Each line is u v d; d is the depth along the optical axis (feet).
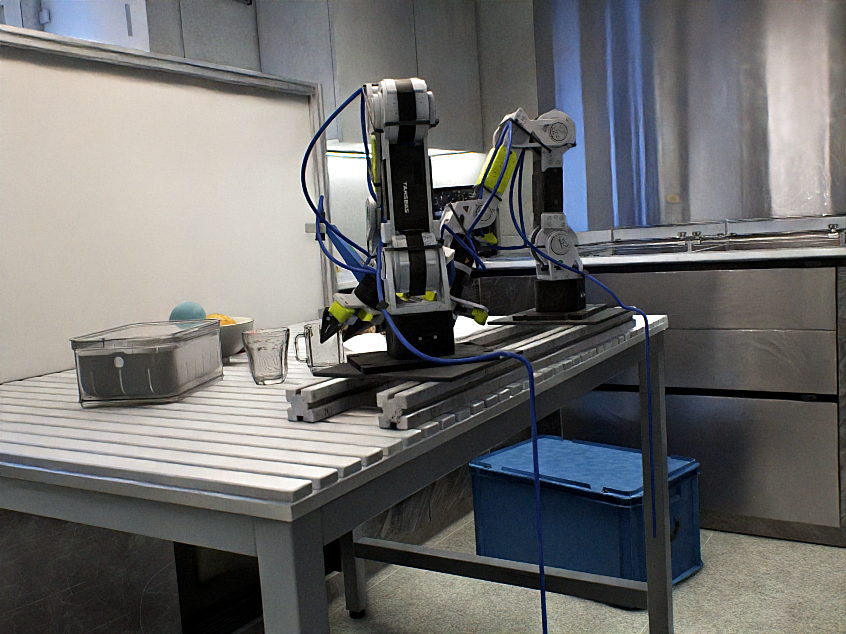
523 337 4.935
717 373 8.720
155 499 2.676
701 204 10.779
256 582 7.078
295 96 7.044
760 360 8.472
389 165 3.531
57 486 2.988
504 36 11.976
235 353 5.004
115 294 5.467
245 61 9.841
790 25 9.965
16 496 3.126
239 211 6.462
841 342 8.049
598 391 9.460
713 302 8.651
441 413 3.215
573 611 7.399
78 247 5.229
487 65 12.176
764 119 10.249
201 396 3.972
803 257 8.144
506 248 4.976
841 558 8.126
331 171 11.190
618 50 11.107
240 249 6.470
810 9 9.830
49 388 4.502
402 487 2.961
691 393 9.048
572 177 11.676
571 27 11.414
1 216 4.792
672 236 10.995
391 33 10.345
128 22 7.586
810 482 8.361
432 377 3.216
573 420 9.671
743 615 7.120
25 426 3.540
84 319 5.265
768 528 8.734
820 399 8.357
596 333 4.814
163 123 5.818
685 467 7.888
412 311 3.505
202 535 2.633
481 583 8.105
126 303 5.543
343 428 3.114
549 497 7.854
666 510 6.002
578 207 11.684
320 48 9.533
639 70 10.991
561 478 7.718
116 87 5.479
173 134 5.895
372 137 3.833
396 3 10.436
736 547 8.558
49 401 4.104
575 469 8.099
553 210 4.869
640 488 7.323
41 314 5.008
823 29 9.784
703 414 8.852
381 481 2.846
